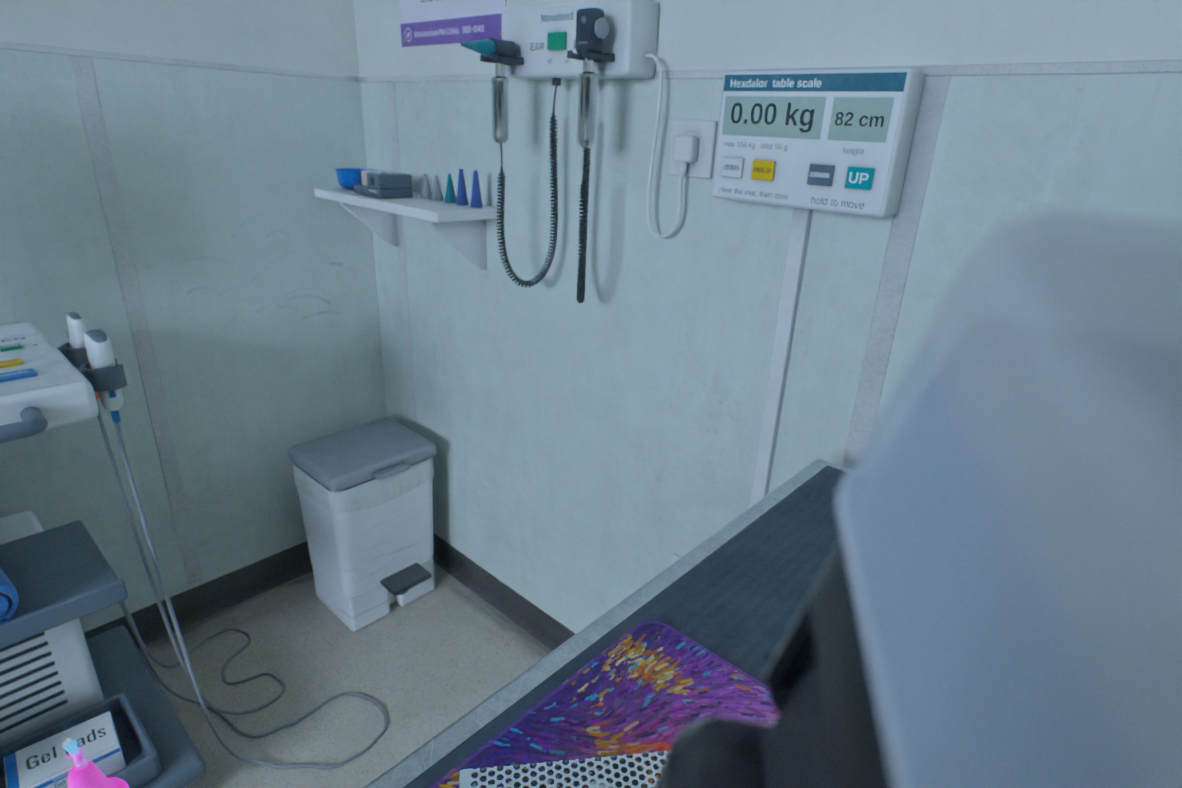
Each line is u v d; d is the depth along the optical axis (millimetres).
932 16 787
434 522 1921
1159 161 683
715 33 976
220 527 1676
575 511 1469
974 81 774
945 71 790
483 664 1608
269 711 1452
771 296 1017
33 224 1248
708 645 561
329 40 1551
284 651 1617
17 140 1200
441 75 1414
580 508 1454
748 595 625
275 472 1746
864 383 950
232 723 1411
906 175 846
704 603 611
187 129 1389
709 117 1015
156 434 1505
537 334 1409
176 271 1446
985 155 784
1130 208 707
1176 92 662
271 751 1361
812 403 1014
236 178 1484
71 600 983
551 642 1658
